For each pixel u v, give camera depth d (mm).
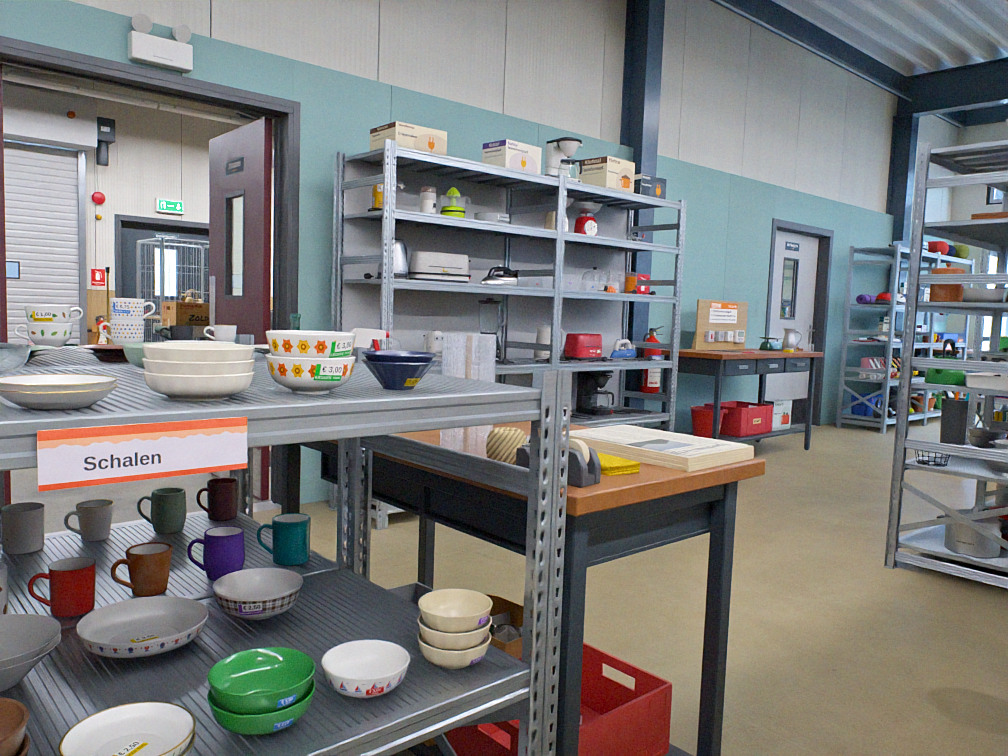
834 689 2432
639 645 2705
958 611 3134
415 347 4638
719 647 1688
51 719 1044
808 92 7930
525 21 5325
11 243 8550
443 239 4704
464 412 1106
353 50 4480
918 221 3522
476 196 4844
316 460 4480
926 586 3421
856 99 8637
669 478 1444
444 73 4917
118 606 1343
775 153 7615
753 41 7186
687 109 6617
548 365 4713
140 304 1805
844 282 8689
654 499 1496
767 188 7444
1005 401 6534
